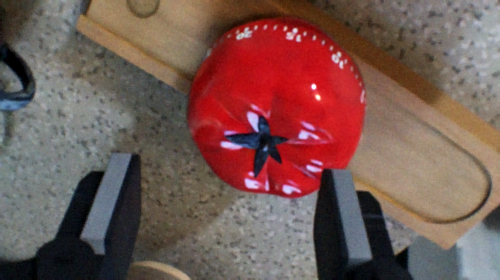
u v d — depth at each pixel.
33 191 0.340
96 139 0.306
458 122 0.235
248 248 0.329
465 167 0.247
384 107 0.239
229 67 0.190
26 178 0.335
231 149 0.206
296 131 0.192
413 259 0.620
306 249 0.320
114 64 0.276
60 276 0.106
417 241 0.634
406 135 0.244
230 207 0.313
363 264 0.116
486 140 0.238
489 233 0.627
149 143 0.300
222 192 0.309
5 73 0.293
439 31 0.234
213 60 0.197
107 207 0.127
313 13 0.233
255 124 0.196
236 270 0.341
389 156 0.252
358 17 0.238
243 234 0.323
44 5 0.265
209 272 0.347
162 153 0.302
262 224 0.316
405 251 0.697
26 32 0.276
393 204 0.264
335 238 0.127
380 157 0.253
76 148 0.313
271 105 0.191
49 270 0.107
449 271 0.549
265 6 0.222
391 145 0.249
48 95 0.296
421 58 0.242
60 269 0.107
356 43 0.235
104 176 0.138
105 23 0.242
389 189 0.262
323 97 0.185
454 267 0.546
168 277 0.316
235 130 0.199
